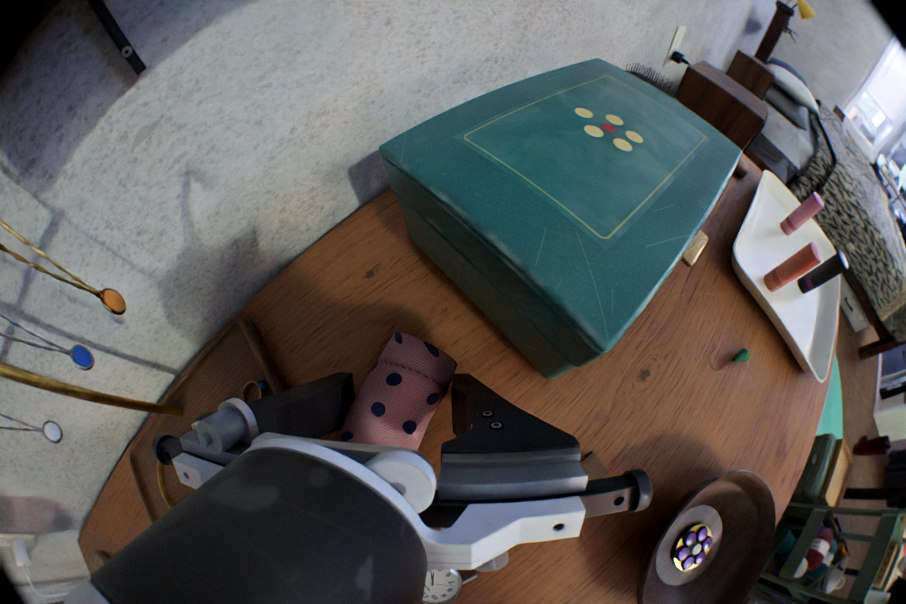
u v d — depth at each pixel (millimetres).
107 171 71
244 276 205
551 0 169
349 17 111
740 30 531
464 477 69
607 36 250
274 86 119
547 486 66
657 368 168
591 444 157
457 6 141
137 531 131
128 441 177
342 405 141
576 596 121
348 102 163
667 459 147
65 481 97
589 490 65
